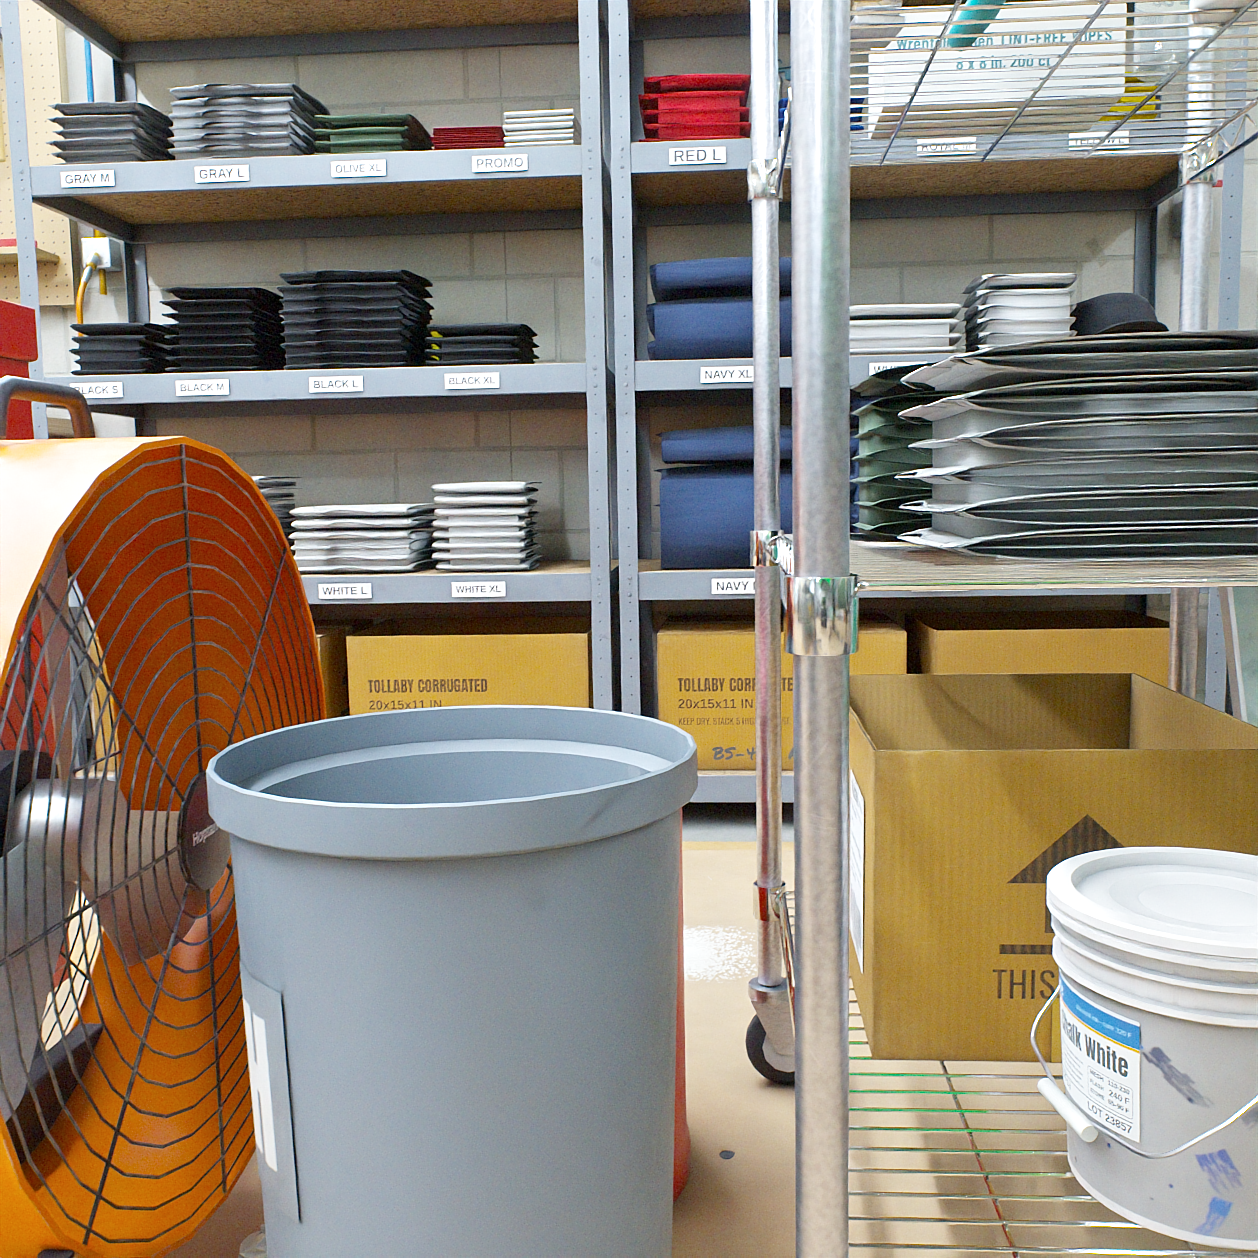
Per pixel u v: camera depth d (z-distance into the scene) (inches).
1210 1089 28.60
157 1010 50.75
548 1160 30.31
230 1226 46.91
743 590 97.77
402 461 118.54
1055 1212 46.85
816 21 23.44
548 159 95.38
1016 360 30.03
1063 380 29.74
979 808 37.93
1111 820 37.71
